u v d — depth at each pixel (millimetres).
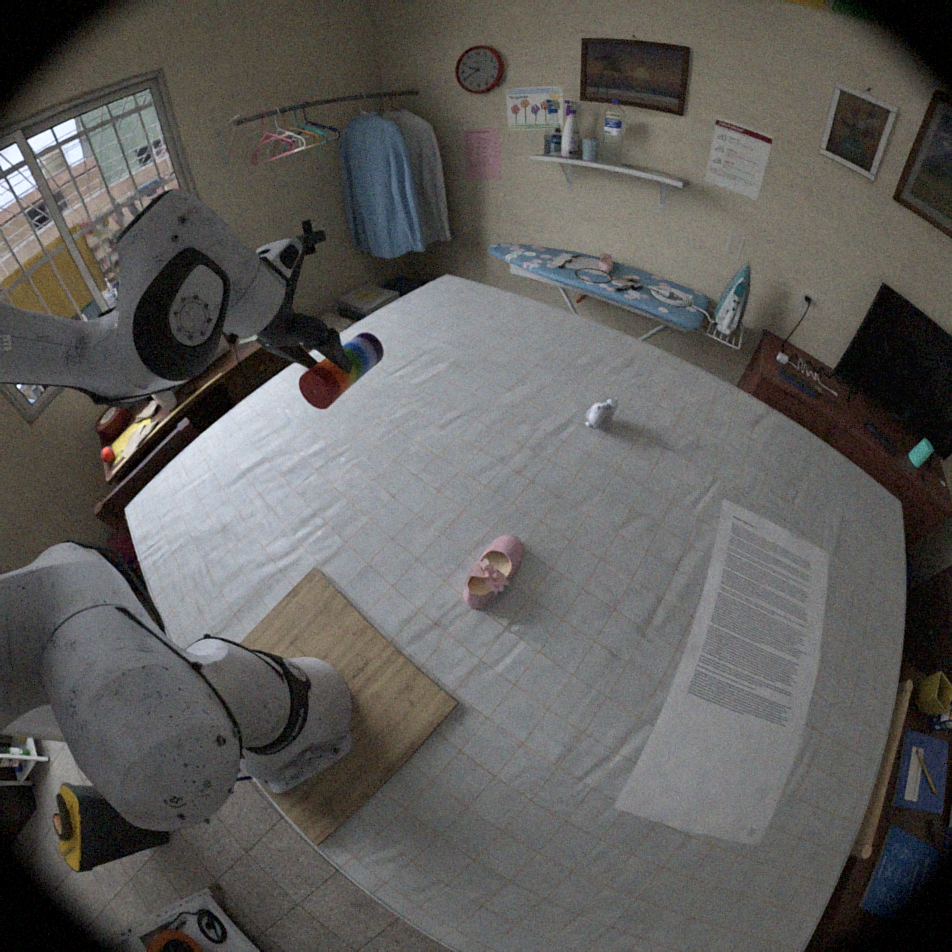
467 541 567
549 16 600
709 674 413
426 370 831
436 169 1319
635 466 642
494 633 479
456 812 330
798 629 426
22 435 652
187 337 200
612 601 497
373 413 750
